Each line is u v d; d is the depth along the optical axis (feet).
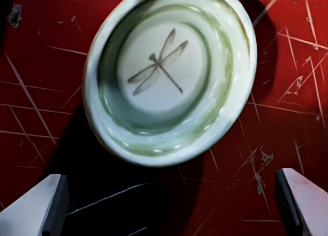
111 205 0.983
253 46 1.019
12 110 0.925
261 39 1.126
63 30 0.920
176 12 0.973
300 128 1.267
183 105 1.051
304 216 0.517
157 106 1.026
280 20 1.133
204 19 1.002
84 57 0.955
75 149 1.007
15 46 0.891
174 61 1.010
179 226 1.192
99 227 1.054
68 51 0.937
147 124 1.023
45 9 0.894
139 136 1.014
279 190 0.591
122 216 1.074
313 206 0.534
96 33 0.950
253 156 1.226
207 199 1.204
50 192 0.573
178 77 1.026
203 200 1.199
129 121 1.001
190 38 1.009
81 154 1.017
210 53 1.038
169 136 1.045
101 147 1.032
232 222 1.265
